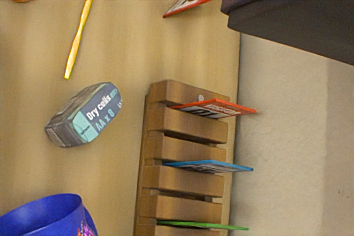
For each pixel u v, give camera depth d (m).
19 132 0.555
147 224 0.612
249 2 0.068
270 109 0.684
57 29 0.578
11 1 0.548
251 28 0.074
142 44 0.640
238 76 0.734
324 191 0.608
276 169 0.668
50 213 0.547
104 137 0.611
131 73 0.631
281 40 0.077
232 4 0.071
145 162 0.628
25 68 0.558
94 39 0.604
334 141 0.603
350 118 0.588
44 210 0.547
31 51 0.562
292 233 0.638
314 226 0.614
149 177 0.617
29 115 0.561
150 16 0.646
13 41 0.550
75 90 0.591
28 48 0.560
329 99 0.613
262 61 0.702
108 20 0.614
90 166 0.601
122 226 0.624
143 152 0.631
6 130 0.547
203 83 0.691
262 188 0.682
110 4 0.615
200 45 0.689
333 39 0.066
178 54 0.669
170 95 0.611
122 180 0.624
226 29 0.715
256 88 0.706
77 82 0.592
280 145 0.666
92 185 0.603
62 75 0.582
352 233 0.573
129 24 0.630
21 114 0.556
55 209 0.545
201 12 0.691
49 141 0.574
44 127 0.571
